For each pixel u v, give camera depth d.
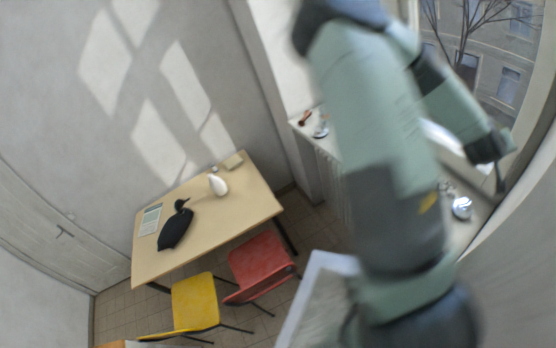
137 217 1.410
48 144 0.840
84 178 1.112
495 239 0.255
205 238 1.068
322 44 0.161
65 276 1.464
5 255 0.829
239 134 1.503
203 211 1.219
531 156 0.270
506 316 0.224
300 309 0.515
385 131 0.125
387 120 0.125
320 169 1.349
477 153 0.228
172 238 1.017
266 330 1.241
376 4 0.145
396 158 0.122
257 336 1.223
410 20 0.421
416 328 0.115
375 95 0.128
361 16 0.134
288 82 1.044
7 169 0.678
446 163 0.622
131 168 1.267
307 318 0.306
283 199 2.057
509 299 0.219
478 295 0.327
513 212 0.202
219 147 1.498
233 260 1.247
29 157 0.785
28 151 0.763
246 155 1.478
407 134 0.128
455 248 0.118
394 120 0.127
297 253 1.571
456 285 0.127
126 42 0.799
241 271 1.178
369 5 0.140
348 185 0.167
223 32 1.011
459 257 0.424
